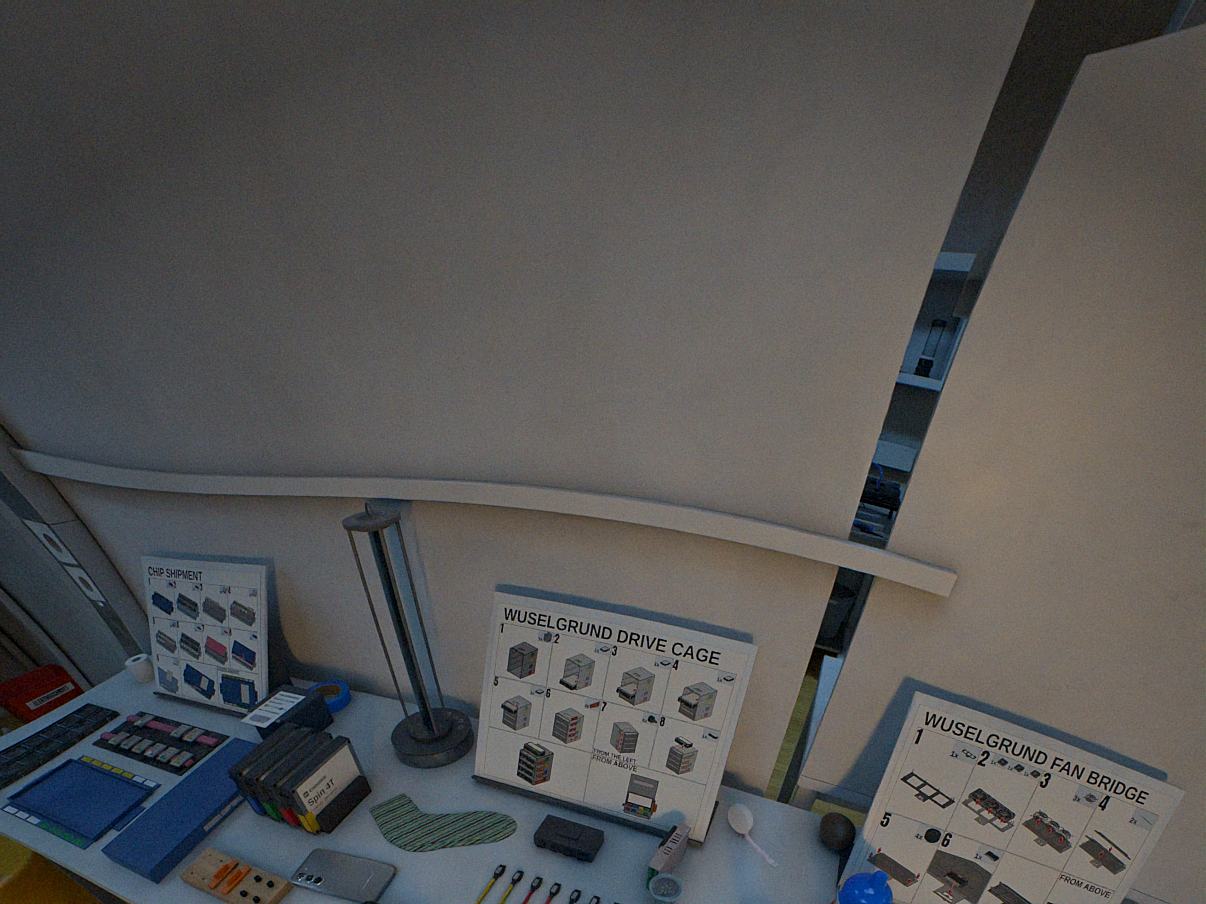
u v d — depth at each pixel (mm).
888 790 714
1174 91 307
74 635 2000
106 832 763
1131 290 349
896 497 2209
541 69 365
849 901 675
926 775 691
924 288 379
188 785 808
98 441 765
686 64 343
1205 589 464
